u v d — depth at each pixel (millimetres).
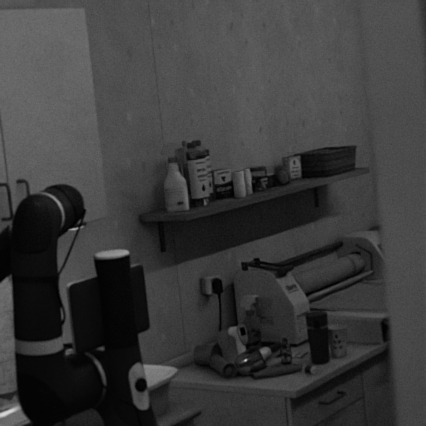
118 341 2609
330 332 4185
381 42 960
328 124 5246
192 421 3417
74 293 2555
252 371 4053
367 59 970
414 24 940
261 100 4802
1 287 3578
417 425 993
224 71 4589
